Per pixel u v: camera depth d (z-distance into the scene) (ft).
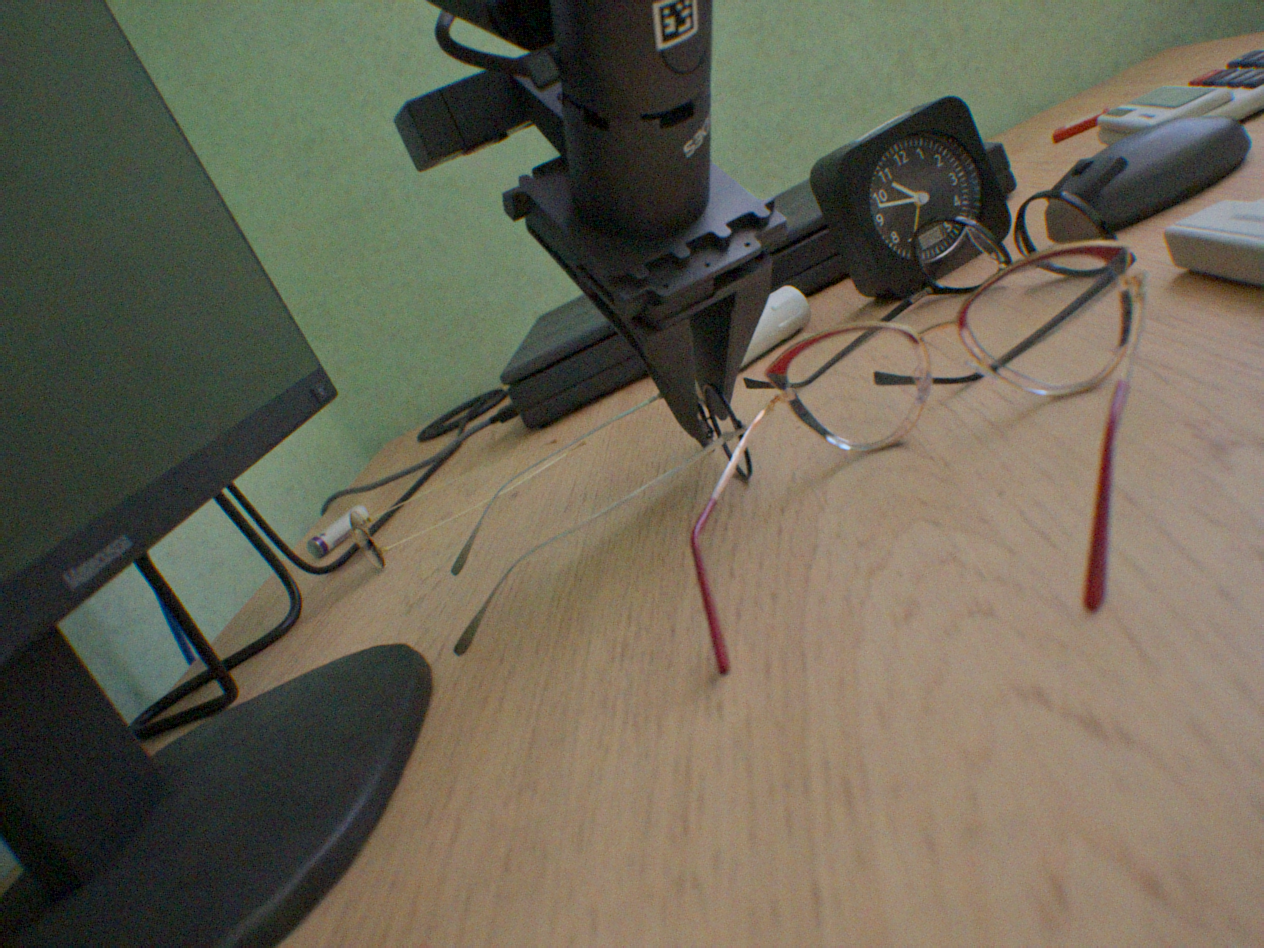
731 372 1.542
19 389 1.161
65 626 2.014
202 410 1.505
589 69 1.208
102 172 1.540
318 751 1.214
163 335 1.496
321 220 3.503
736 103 3.366
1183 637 0.756
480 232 3.502
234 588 2.606
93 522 1.179
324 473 3.371
